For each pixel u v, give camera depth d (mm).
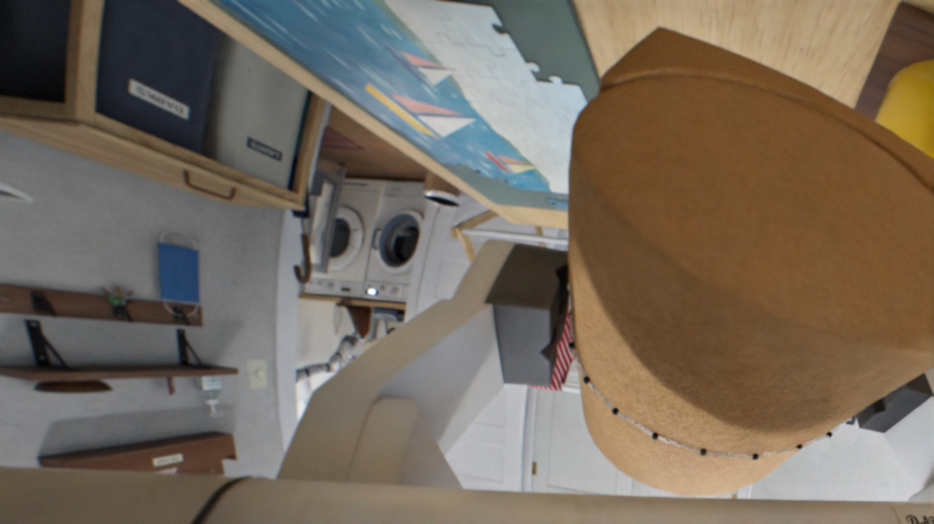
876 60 121
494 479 1754
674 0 89
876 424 92
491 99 131
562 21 86
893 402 84
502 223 1344
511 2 67
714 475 80
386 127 123
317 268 847
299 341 1029
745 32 113
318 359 1215
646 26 103
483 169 229
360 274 1135
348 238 1125
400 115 115
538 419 1886
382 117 110
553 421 1935
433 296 1291
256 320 414
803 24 107
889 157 52
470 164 213
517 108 148
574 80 134
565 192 312
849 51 123
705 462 71
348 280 1102
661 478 84
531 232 1434
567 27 91
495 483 1754
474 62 94
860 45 118
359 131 590
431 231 1174
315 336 1145
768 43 121
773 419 53
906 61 118
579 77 132
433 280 1261
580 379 63
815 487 3687
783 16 102
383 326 1681
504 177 255
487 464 1714
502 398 1655
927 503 54
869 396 55
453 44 77
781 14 101
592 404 66
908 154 55
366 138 645
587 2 81
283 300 486
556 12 80
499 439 1701
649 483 91
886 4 90
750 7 96
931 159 61
